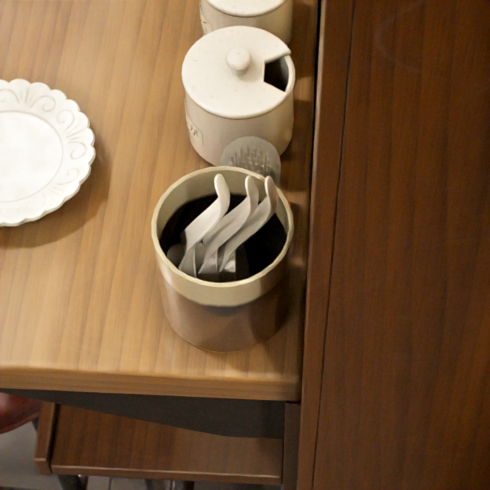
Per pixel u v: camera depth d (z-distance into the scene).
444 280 0.770
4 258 1.008
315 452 1.005
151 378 0.965
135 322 0.979
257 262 0.998
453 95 0.623
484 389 0.891
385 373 0.879
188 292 0.897
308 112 1.069
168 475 1.126
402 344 0.842
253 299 0.904
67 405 1.080
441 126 0.644
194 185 0.931
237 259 0.976
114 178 1.041
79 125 1.037
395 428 0.955
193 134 1.028
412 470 1.020
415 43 0.593
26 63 1.097
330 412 0.937
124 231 1.017
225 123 0.986
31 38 1.110
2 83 1.056
